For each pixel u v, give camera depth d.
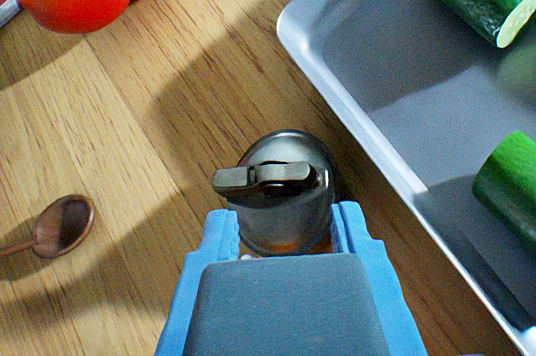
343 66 0.309
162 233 0.305
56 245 0.319
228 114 0.323
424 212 0.255
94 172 0.336
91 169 0.338
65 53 0.386
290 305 0.096
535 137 0.260
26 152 0.360
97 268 0.309
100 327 0.294
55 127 0.361
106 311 0.296
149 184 0.320
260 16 0.345
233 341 0.088
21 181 0.352
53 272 0.317
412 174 0.271
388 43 0.306
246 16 0.348
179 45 0.356
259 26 0.342
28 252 0.328
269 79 0.323
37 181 0.348
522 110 0.267
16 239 0.334
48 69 0.385
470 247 0.249
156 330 0.283
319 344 0.086
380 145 0.281
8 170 0.359
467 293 0.244
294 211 0.253
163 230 0.305
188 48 0.353
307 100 0.310
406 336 0.140
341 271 0.106
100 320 0.295
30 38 0.404
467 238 0.252
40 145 0.359
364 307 0.095
